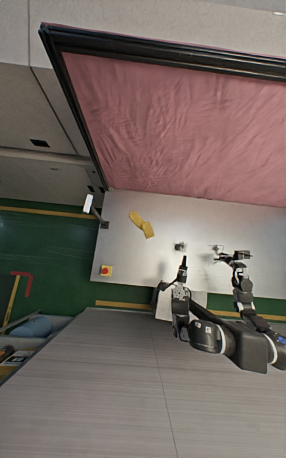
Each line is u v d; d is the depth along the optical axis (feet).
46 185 4.374
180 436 1.571
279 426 1.772
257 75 1.230
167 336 3.773
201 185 3.099
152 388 2.146
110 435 1.521
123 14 1.596
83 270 5.569
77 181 3.979
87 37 1.122
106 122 1.901
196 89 1.461
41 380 2.107
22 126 2.465
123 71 1.378
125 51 1.182
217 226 3.523
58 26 1.151
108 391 2.030
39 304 5.238
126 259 3.242
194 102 1.576
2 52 1.635
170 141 2.100
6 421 1.560
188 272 3.248
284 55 1.677
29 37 1.633
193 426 1.682
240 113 1.639
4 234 5.714
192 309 3.116
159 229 3.432
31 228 5.818
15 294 5.269
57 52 1.224
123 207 3.507
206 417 1.798
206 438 1.574
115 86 1.503
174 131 1.939
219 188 3.160
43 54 1.643
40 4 1.572
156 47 1.136
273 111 1.585
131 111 1.731
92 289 5.437
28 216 5.918
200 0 1.598
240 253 2.363
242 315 2.378
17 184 4.483
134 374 2.383
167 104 1.624
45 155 3.242
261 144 1.996
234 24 1.624
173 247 3.355
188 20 1.613
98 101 1.656
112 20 1.603
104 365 2.524
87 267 5.600
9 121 2.393
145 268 3.220
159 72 1.358
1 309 5.128
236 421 1.784
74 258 5.649
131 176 3.041
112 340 3.341
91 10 1.586
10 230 5.759
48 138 2.668
